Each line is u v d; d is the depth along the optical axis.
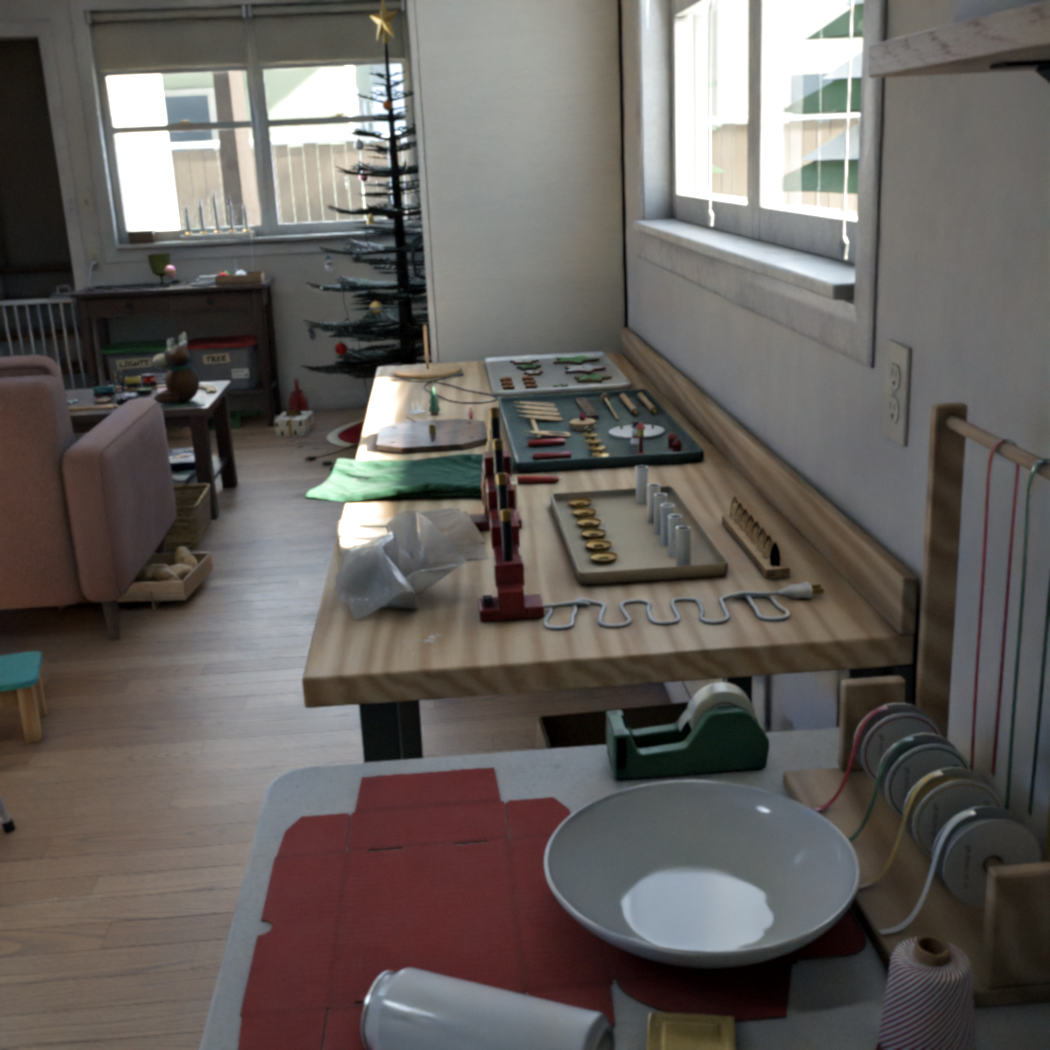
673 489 1.977
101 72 6.439
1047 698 1.120
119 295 6.324
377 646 1.449
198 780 2.830
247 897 1.069
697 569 1.616
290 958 0.981
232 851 2.530
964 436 1.107
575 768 1.264
